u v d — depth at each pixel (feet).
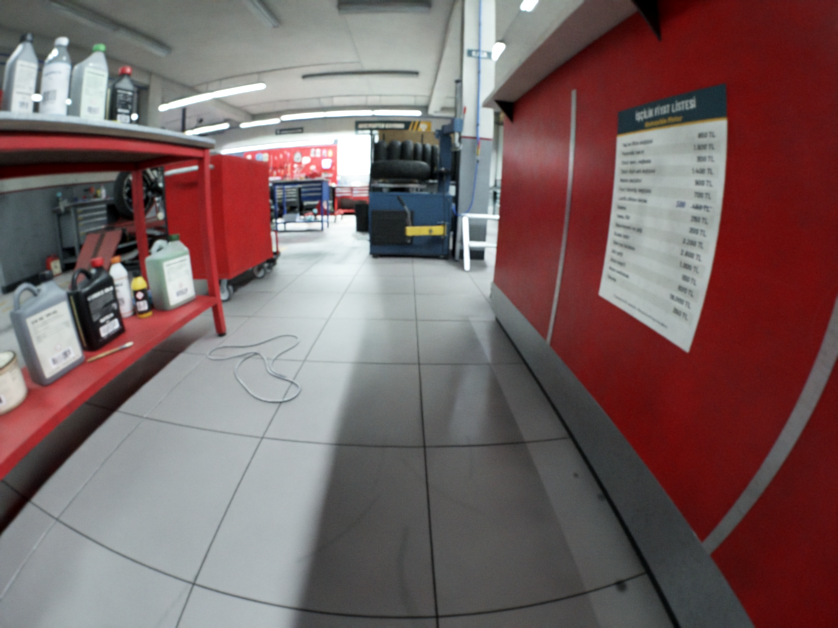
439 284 7.586
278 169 28.294
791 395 0.704
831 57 0.306
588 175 2.317
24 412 1.302
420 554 1.694
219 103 20.104
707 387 1.180
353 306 5.969
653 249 1.624
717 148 1.034
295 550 1.626
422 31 12.582
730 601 0.651
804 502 0.522
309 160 28.129
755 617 0.487
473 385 3.626
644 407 1.658
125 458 1.966
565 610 1.253
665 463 1.390
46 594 0.611
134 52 9.045
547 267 3.229
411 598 1.399
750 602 0.553
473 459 2.535
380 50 14.885
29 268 7.068
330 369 3.826
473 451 2.627
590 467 2.321
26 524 0.927
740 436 0.930
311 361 3.977
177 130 26.203
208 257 4.025
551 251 3.123
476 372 3.900
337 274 8.201
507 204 4.562
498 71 17.283
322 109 26.558
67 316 1.969
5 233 5.608
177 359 3.691
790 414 0.694
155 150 2.566
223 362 3.760
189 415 2.704
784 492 0.628
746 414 0.920
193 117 23.074
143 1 5.791
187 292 3.928
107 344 2.574
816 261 0.611
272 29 11.057
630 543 1.608
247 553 1.527
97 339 2.414
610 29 1.612
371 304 6.107
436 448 2.659
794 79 0.510
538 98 3.132
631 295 1.857
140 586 1.046
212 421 2.688
